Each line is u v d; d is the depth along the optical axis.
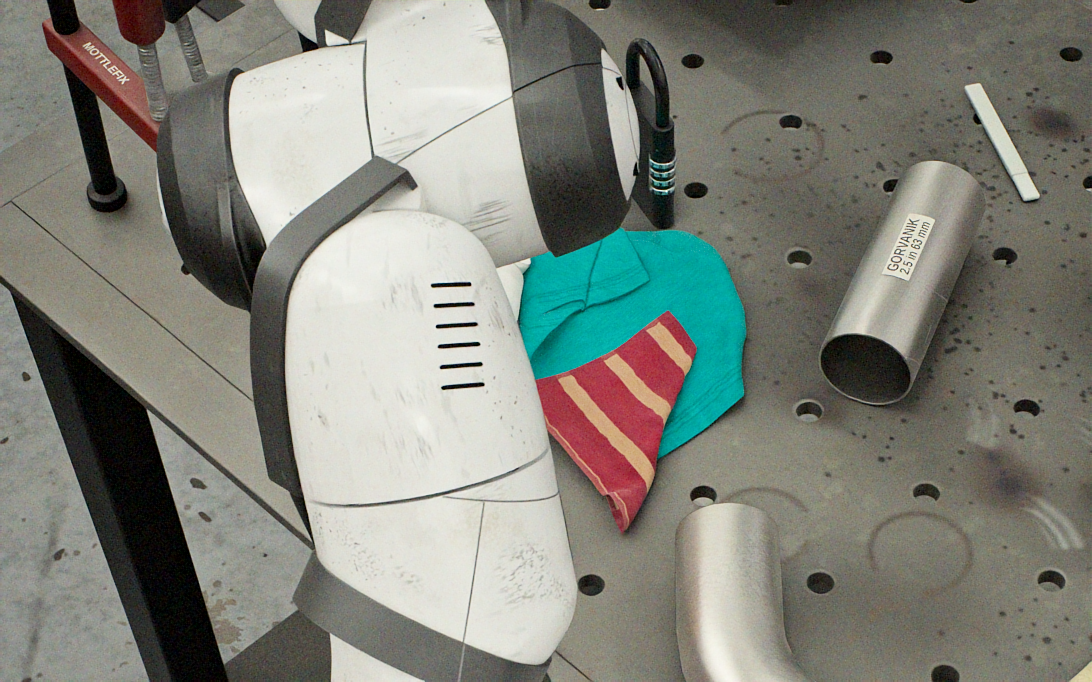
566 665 1.254
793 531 1.306
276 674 2.065
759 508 1.317
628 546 1.304
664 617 1.271
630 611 1.275
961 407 1.360
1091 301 1.410
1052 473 1.325
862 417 1.358
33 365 2.623
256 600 2.398
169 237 1.477
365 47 0.916
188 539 2.453
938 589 1.276
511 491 0.875
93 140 1.441
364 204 0.873
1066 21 1.577
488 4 0.911
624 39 1.583
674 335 1.385
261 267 0.870
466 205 0.903
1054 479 1.322
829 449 1.343
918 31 1.576
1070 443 1.339
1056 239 1.445
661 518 1.316
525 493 0.881
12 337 2.652
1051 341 1.390
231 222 0.898
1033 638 1.253
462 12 0.912
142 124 1.328
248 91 0.916
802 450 1.344
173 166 0.915
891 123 1.519
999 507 1.311
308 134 0.898
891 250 1.356
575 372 1.380
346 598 0.886
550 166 0.894
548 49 0.895
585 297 1.410
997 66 1.550
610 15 1.600
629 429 1.348
